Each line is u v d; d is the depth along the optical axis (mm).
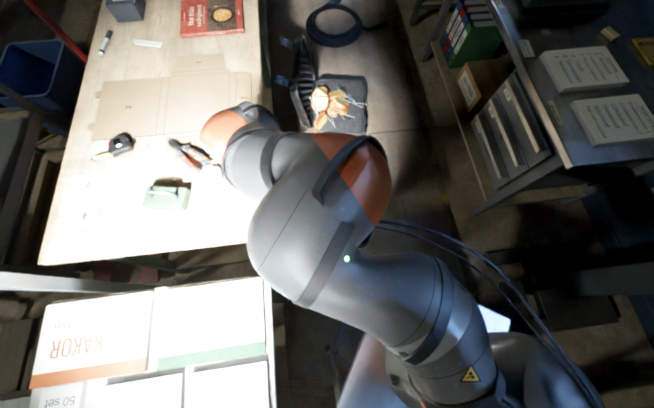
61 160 1636
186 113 1010
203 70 1085
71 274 1420
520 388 348
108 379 745
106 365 739
